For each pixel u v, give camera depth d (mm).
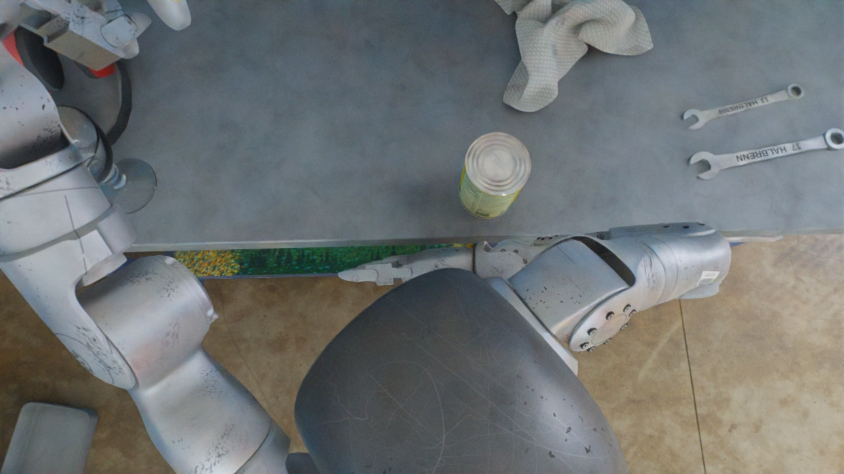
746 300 1486
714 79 685
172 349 297
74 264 261
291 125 672
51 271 256
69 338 272
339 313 1482
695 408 1417
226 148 664
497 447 163
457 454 163
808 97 678
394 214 641
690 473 1374
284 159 660
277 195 648
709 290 491
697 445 1391
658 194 646
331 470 183
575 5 653
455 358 177
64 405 1410
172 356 301
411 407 171
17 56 620
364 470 172
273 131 670
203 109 678
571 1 677
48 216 254
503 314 197
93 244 265
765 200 644
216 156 662
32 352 1460
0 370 1448
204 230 638
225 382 329
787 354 1448
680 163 656
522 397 172
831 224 636
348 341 195
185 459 304
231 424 315
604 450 180
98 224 270
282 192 649
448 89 683
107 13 363
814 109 674
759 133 666
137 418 1415
